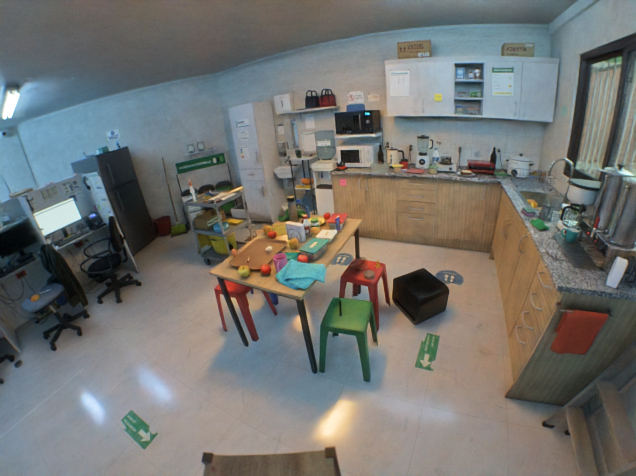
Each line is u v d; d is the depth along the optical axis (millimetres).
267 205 3892
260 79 3439
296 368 1711
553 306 958
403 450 1136
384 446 1172
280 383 1605
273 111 3609
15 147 2697
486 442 1078
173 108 3656
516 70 1935
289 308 2295
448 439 1143
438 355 1667
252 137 3438
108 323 2182
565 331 887
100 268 2355
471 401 1314
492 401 1281
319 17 1990
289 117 3554
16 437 1043
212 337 2017
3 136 2473
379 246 3139
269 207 3893
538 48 1931
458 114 2507
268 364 1755
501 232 2182
